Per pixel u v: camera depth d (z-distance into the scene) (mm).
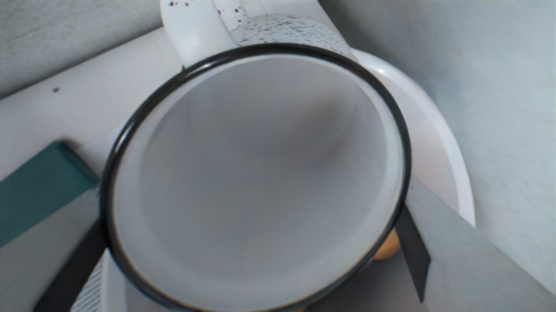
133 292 241
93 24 490
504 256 105
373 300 366
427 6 449
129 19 527
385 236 122
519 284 96
